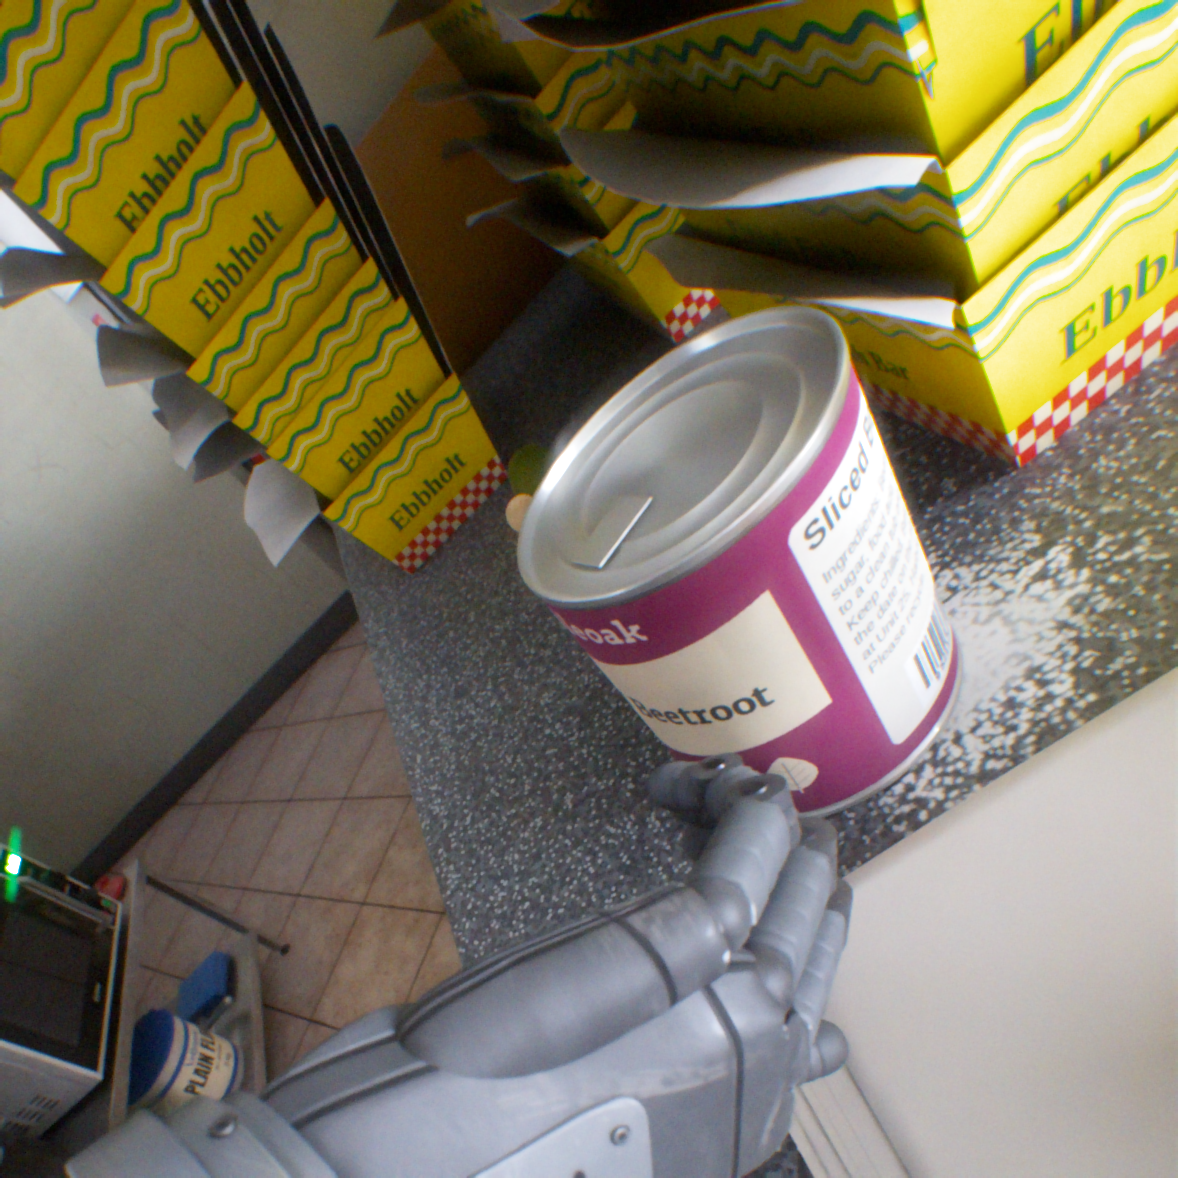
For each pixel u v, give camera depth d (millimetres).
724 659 224
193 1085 1672
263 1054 1798
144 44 382
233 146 411
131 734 2926
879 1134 216
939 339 267
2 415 2239
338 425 504
